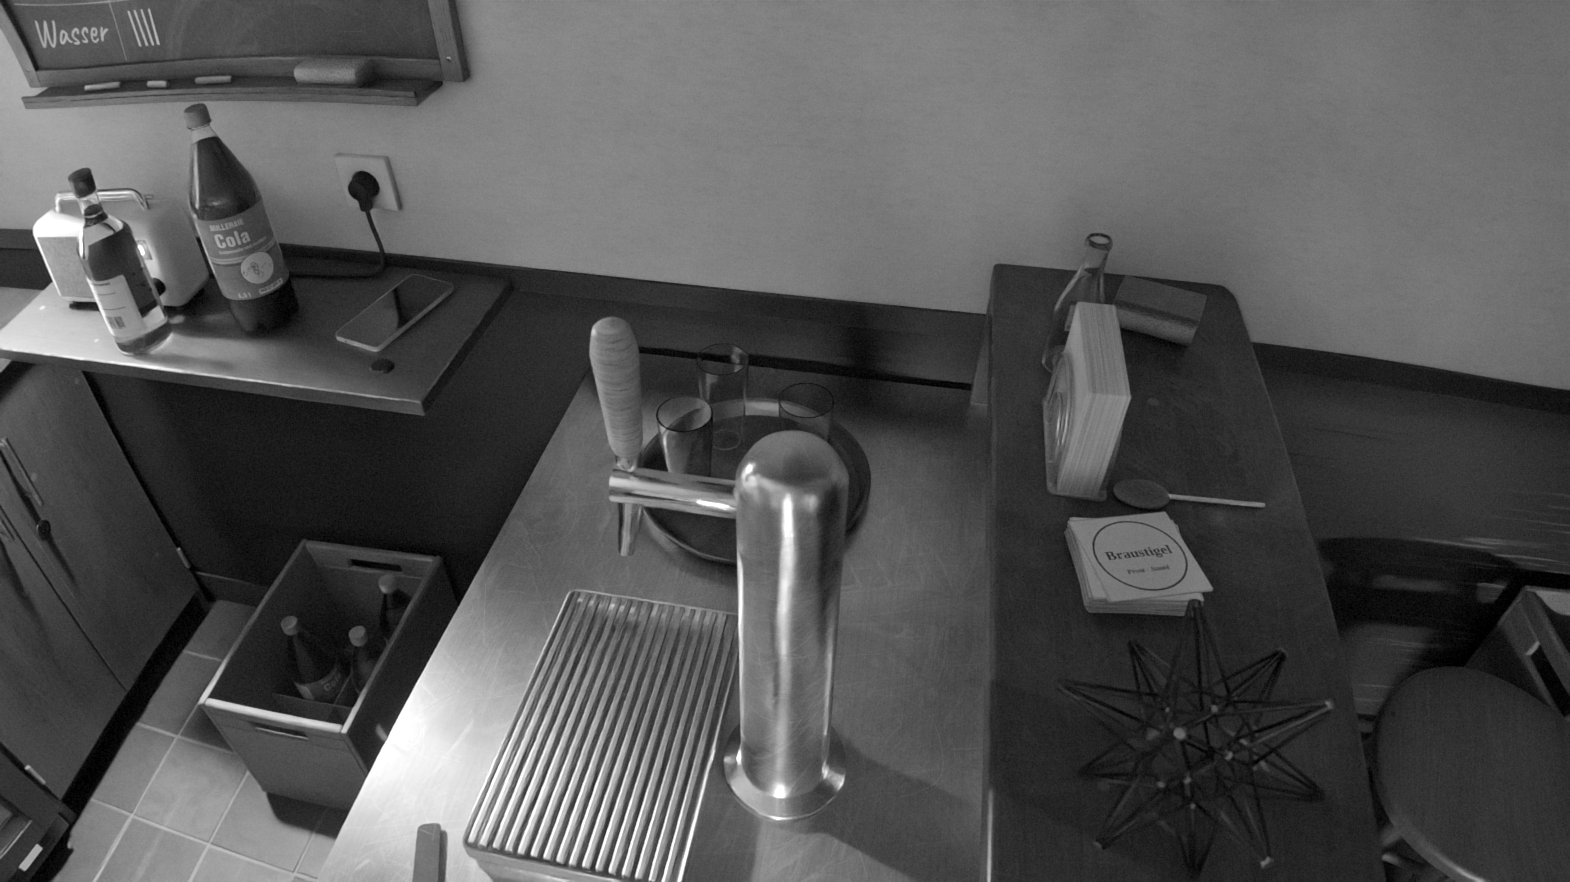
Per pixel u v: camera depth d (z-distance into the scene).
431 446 1.681
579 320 1.420
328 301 1.346
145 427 1.821
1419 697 1.117
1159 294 1.088
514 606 1.054
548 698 0.940
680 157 1.208
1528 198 0.998
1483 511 1.309
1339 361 1.202
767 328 1.360
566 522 1.150
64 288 1.317
